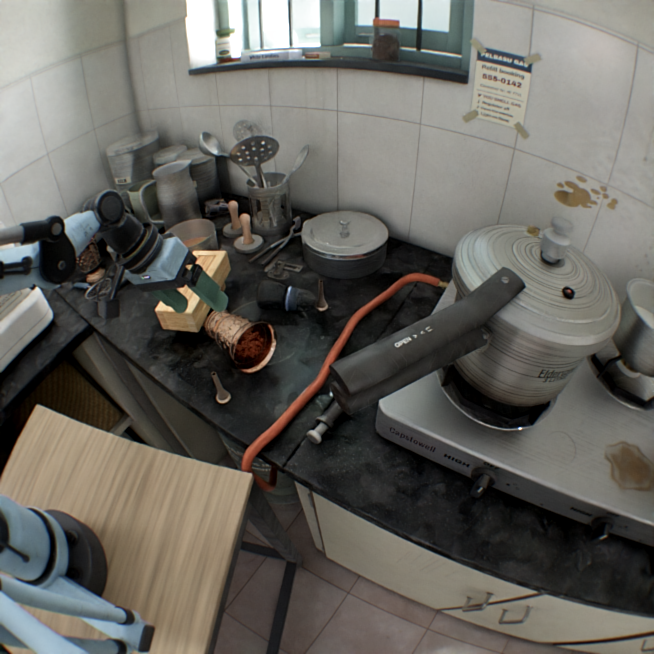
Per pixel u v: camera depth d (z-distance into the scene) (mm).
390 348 290
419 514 442
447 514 439
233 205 868
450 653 817
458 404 462
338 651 849
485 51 489
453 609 773
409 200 805
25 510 283
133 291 766
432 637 869
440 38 644
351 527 581
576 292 323
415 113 655
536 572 363
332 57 712
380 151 759
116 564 370
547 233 336
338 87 695
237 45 791
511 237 389
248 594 987
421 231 843
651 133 400
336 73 672
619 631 392
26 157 760
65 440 501
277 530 674
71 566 315
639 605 278
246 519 478
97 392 1002
